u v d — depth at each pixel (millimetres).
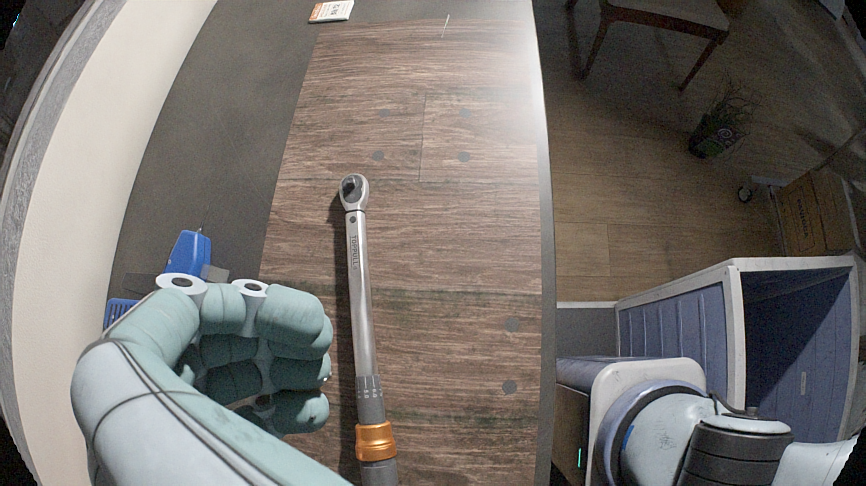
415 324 269
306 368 137
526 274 274
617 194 1230
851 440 100
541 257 278
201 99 361
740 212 1168
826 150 1216
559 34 1482
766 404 683
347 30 369
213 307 94
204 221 311
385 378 258
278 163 322
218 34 398
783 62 1406
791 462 174
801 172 1194
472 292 273
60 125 219
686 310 590
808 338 570
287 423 134
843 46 1523
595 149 1290
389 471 215
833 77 1380
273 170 321
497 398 248
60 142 223
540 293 269
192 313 85
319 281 284
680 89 1341
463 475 232
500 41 347
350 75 347
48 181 214
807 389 528
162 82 363
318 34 373
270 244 297
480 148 310
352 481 235
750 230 1143
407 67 344
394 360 262
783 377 639
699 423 309
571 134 1316
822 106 1303
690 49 1432
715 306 499
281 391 141
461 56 344
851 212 1097
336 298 279
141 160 345
